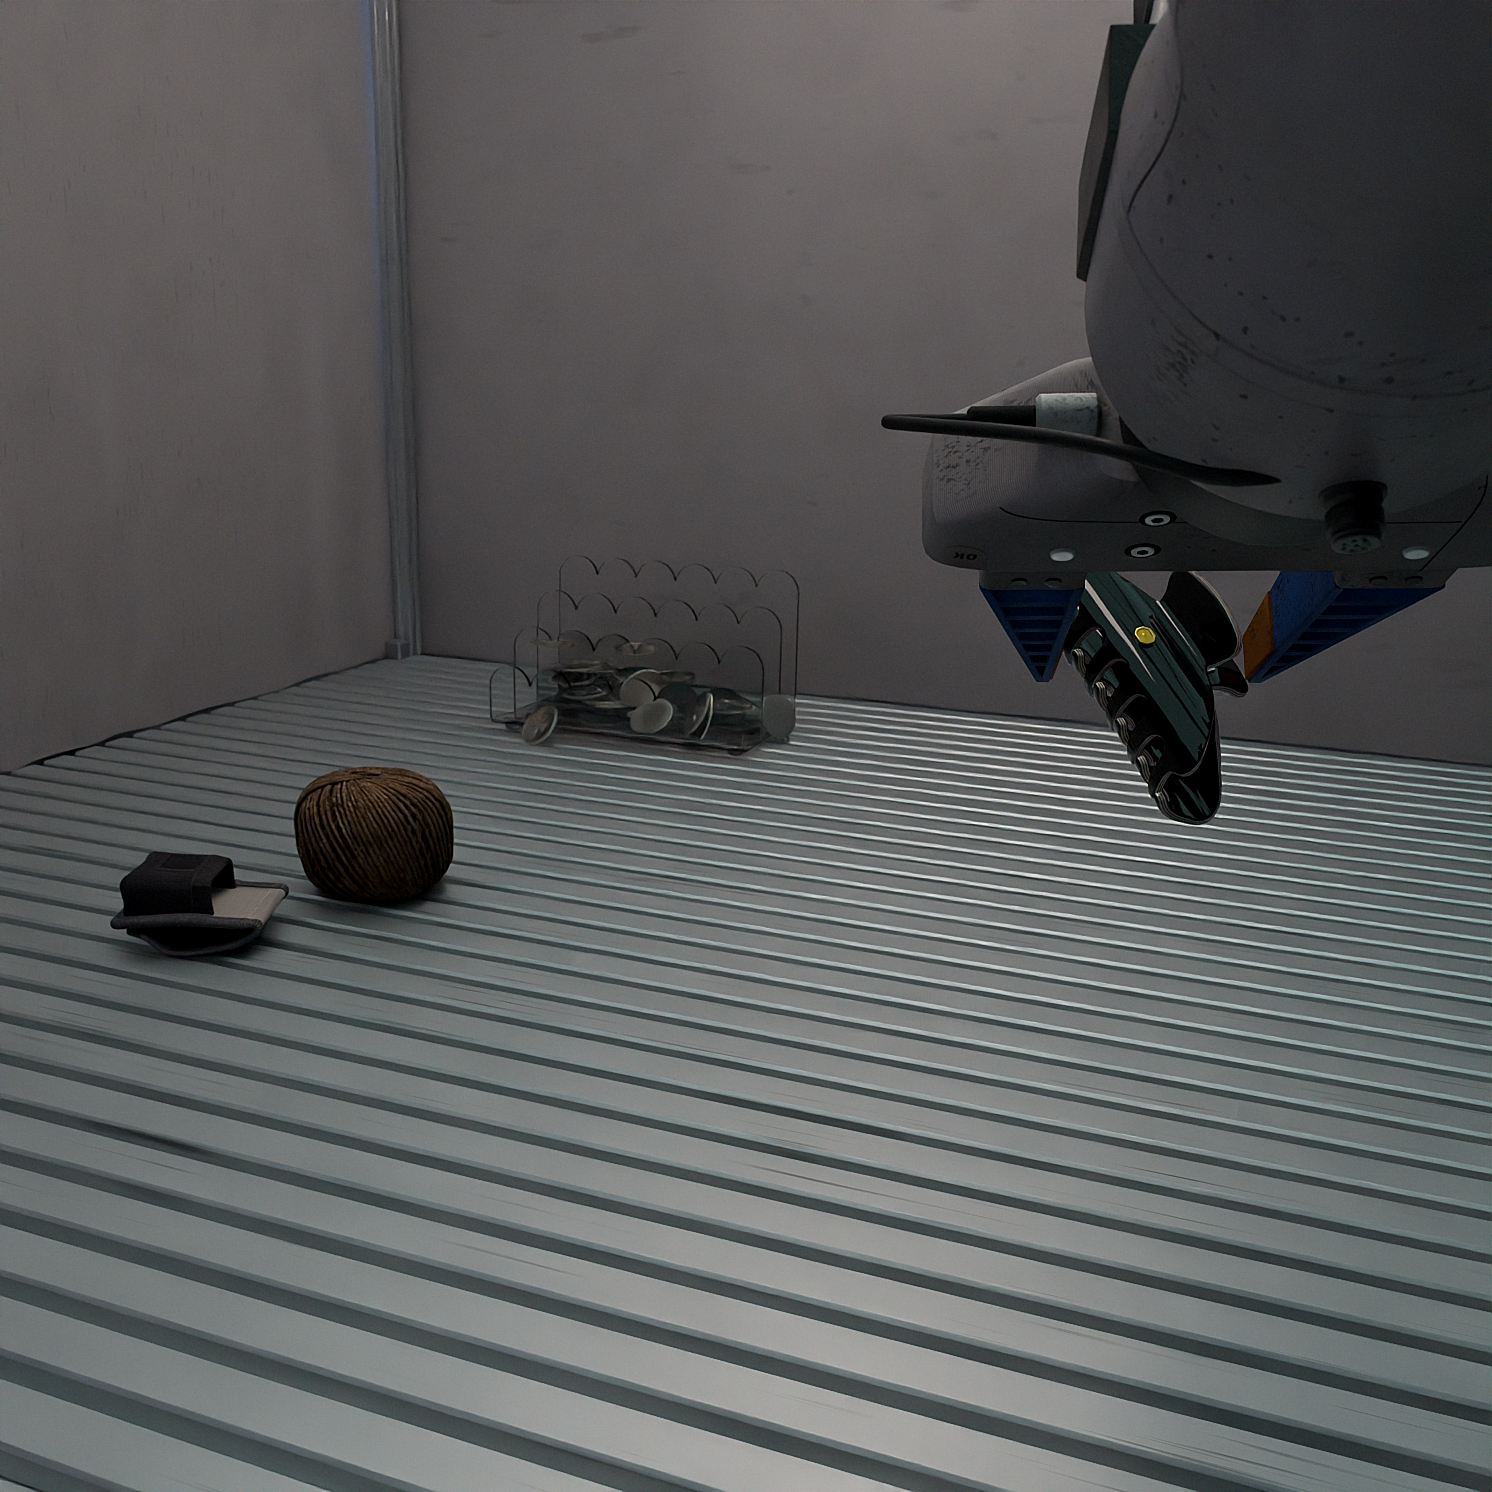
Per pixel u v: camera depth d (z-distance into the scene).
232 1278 0.497
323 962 0.749
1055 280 1.229
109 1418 0.426
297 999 0.705
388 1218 0.528
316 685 1.375
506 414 1.439
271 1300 0.492
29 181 1.038
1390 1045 0.685
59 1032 0.676
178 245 1.180
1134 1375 0.455
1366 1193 0.567
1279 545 0.304
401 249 1.423
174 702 1.236
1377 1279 0.511
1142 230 0.230
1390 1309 0.490
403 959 0.755
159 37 1.136
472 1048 0.669
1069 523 0.330
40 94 1.040
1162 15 0.234
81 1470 0.406
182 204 1.178
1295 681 1.235
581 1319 0.486
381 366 1.449
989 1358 0.469
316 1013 0.698
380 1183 0.550
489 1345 0.463
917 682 1.354
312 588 1.397
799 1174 0.563
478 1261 0.504
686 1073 0.641
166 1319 0.470
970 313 1.254
